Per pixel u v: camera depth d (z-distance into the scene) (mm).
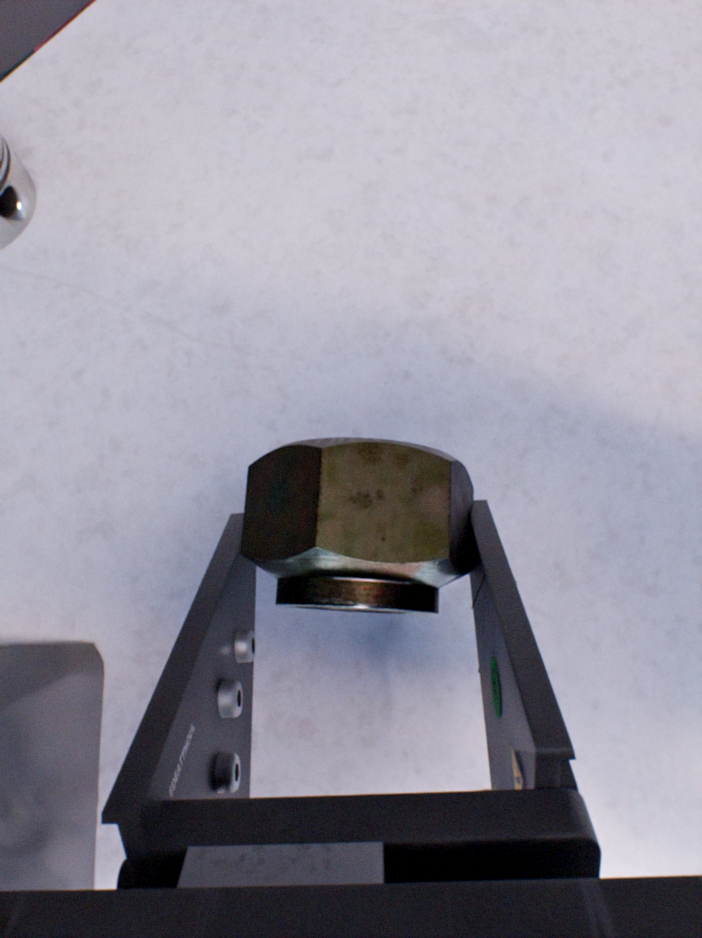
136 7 322
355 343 268
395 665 233
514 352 263
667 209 277
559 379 259
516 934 67
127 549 249
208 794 110
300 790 224
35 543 252
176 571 246
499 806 85
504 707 110
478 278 273
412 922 69
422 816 84
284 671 235
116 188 294
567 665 231
